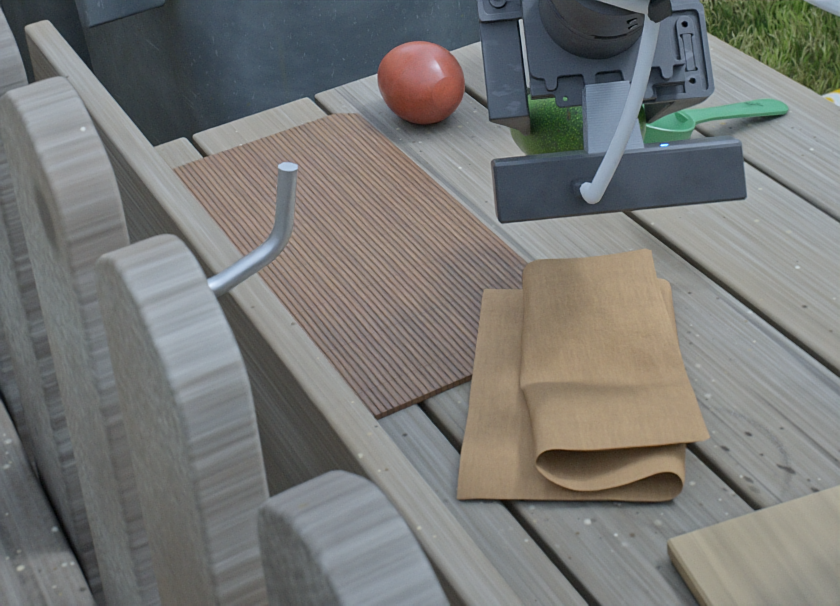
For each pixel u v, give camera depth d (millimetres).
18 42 2284
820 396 865
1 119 523
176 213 865
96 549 599
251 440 404
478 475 822
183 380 394
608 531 790
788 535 759
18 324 631
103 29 1684
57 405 622
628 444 802
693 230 1017
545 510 807
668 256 995
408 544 311
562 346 899
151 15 1497
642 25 781
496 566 777
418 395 892
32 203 513
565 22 780
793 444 833
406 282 991
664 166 799
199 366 396
